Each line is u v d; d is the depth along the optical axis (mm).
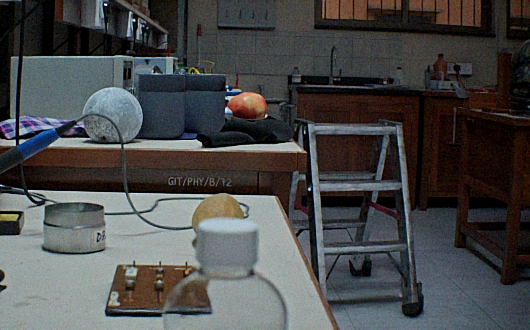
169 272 761
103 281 751
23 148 949
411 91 5282
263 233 984
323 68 5927
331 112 5353
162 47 4534
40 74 1730
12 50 2048
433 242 4387
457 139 5340
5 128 1442
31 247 883
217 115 1566
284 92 5964
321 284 2971
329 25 5873
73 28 2978
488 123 3760
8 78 2018
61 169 1347
